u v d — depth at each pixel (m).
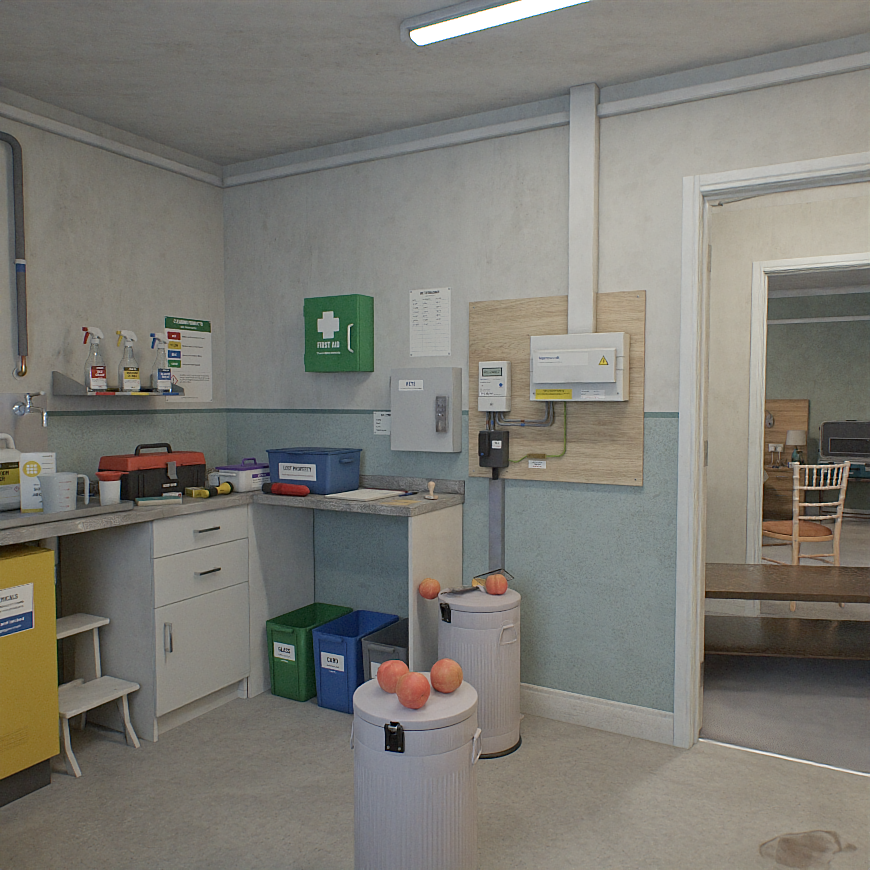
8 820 2.350
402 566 3.435
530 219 3.053
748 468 4.509
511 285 3.107
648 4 2.274
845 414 8.117
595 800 2.466
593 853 2.179
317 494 3.249
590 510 2.987
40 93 2.936
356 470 3.394
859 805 2.435
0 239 2.881
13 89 2.898
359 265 3.473
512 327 3.092
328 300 3.407
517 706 2.837
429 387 3.218
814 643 3.542
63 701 2.700
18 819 2.355
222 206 3.864
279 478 3.335
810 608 4.714
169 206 3.572
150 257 3.485
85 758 2.754
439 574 3.088
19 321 2.911
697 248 2.727
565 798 2.479
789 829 2.299
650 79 2.795
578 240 2.891
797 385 8.332
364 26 2.409
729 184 2.664
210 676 3.099
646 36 2.476
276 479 3.344
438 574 3.080
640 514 2.890
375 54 2.605
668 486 2.833
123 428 3.382
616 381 2.792
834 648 3.471
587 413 2.953
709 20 2.371
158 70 2.731
